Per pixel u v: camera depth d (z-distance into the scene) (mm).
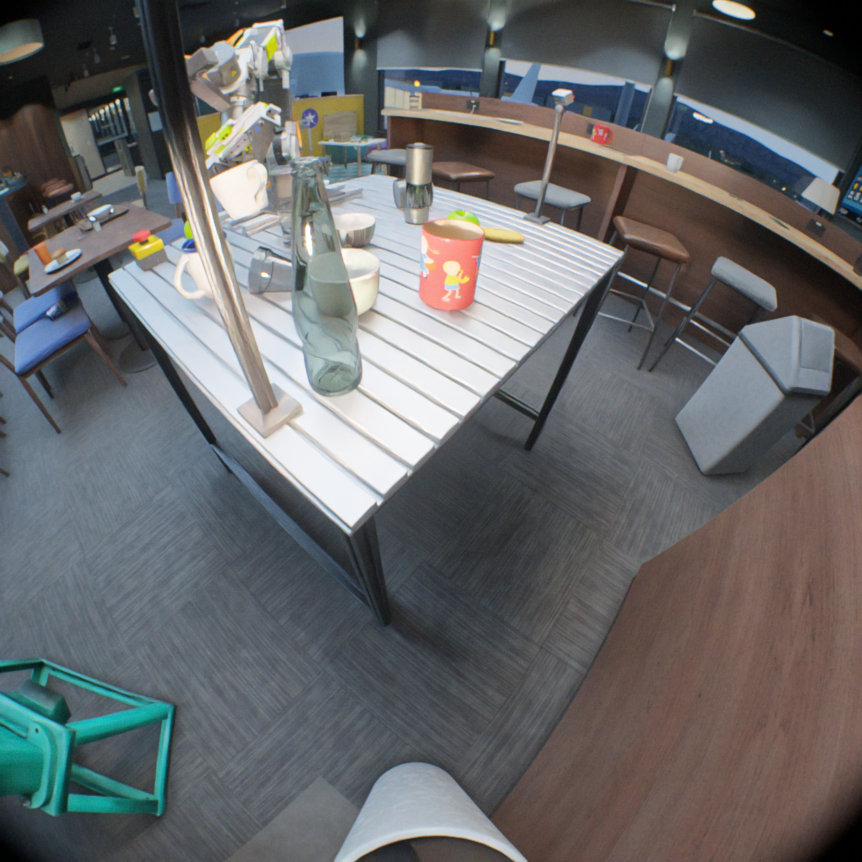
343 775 769
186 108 157
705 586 655
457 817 383
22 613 880
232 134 439
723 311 1962
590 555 1233
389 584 1153
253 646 986
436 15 3064
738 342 1212
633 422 1659
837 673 217
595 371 1881
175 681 875
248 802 680
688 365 2007
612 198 1733
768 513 568
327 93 4737
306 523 1271
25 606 900
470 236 529
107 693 794
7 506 1143
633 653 761
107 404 1577
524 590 1152
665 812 295
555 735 779
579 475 1453
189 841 562
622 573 1186
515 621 1086
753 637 408
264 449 391
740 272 1351
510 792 732
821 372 949
